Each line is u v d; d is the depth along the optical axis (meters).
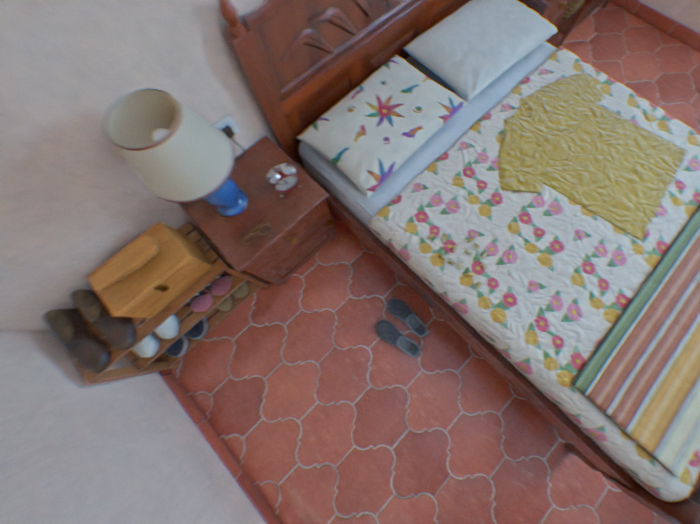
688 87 2.017
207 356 1.523
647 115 1.280
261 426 1.426
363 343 1.536
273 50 0.921
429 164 1.224
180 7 0.706
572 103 1.295
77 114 0.709
